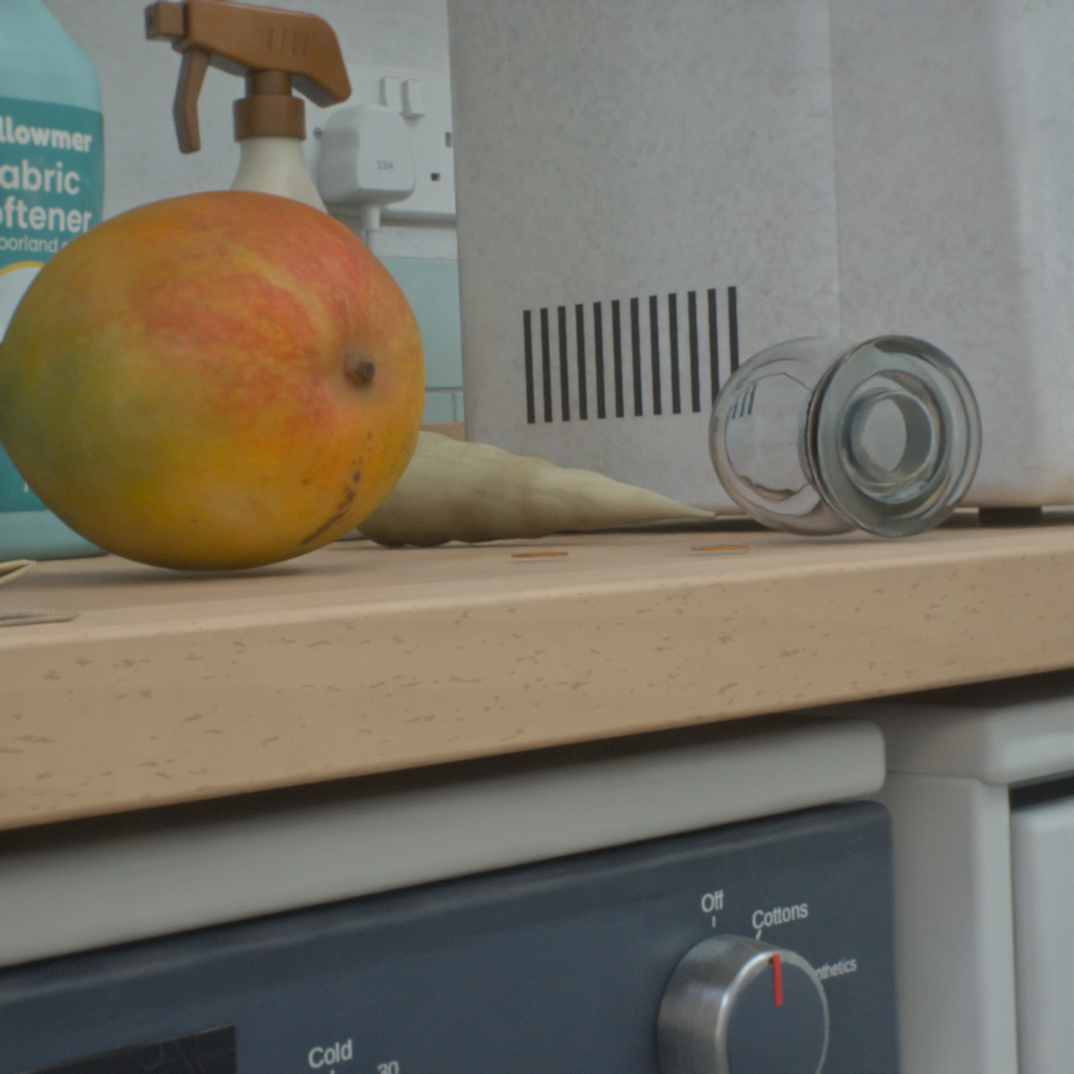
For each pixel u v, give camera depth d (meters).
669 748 0.643
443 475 0.900
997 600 0.677
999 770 0.707
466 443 0.910
